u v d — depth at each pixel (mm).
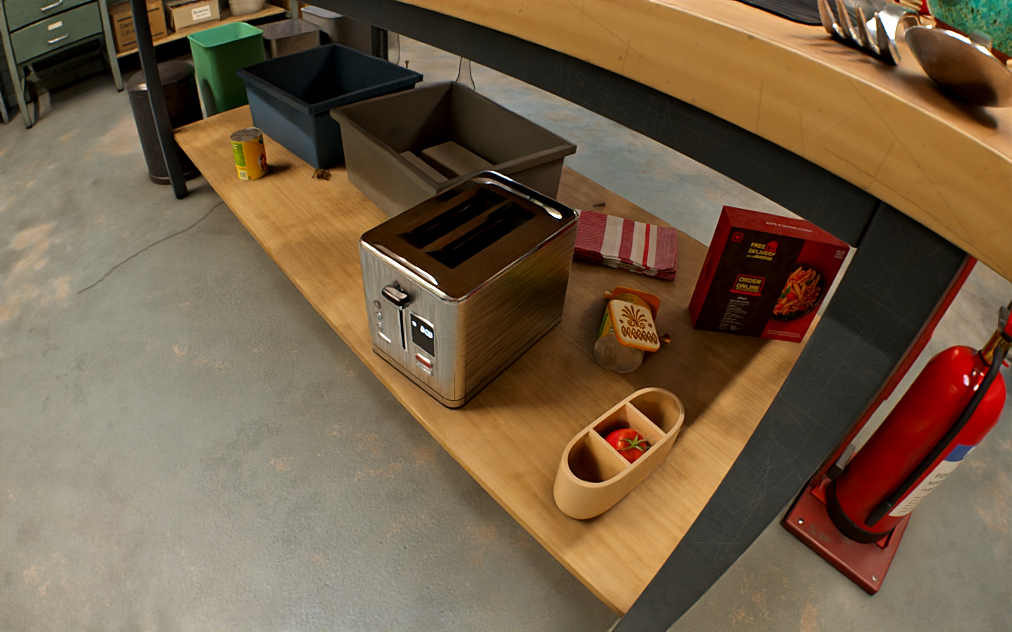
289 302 1203
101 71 2456
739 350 907
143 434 905
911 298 186
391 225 727
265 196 1141
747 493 300
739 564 833
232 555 770
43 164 1652
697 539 352
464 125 1268
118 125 1893
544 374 834
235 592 727
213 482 858
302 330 1143
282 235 1039
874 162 136
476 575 799
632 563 622
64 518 749
